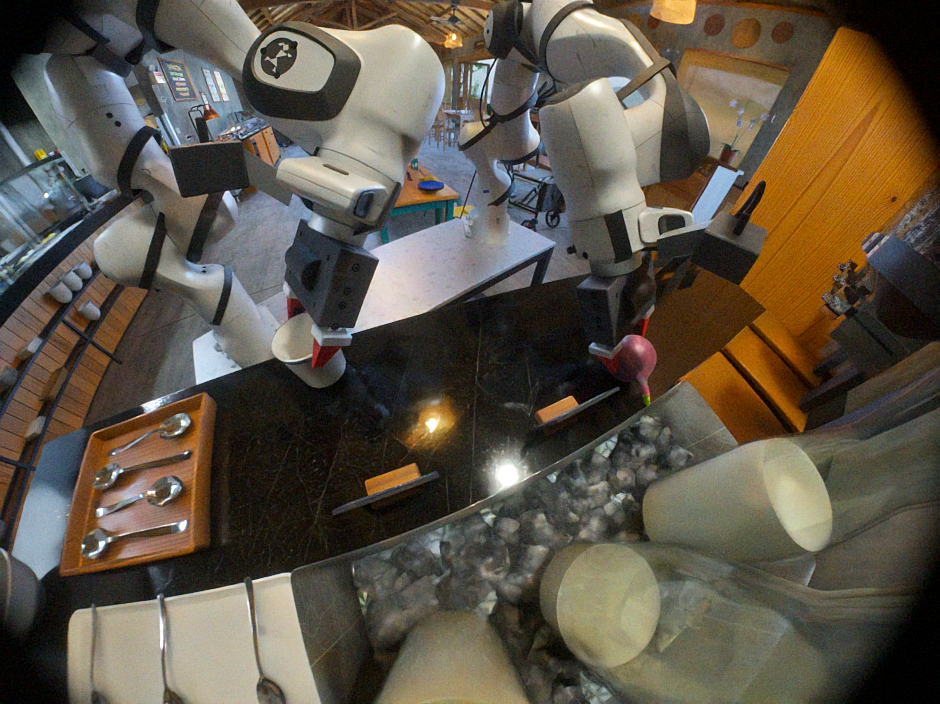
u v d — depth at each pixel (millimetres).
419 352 368
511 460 280
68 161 1046
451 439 293
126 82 1395
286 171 138
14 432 522
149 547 174
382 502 234
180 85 1994
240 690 118
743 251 131
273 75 123
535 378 348
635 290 255
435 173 3573
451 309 424
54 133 826
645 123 188
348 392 325
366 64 141
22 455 531
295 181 141
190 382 1238
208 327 1516
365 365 351
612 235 217
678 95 159
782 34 1001
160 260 278
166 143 2086
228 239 2345
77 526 153
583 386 341
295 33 111
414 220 2461
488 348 377
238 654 138
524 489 249
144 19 80
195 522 189
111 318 1330
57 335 865
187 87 2155
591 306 269
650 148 198
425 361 359
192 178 107
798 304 445
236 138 3020
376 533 228
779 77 1271
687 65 2057
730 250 139
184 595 153
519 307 434
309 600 132
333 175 150
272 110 143
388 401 320
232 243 2277
